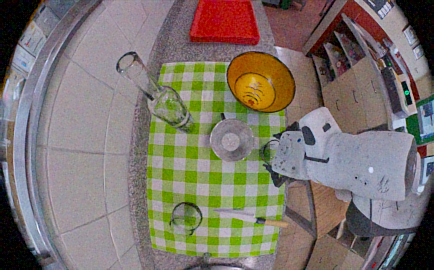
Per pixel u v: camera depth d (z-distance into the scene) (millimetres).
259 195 392
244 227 374
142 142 389
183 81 450
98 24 142
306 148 186
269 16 1656
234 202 388
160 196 389
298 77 1452
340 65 986
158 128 423
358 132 855
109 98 249
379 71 457
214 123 427
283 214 380
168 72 457
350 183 107
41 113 75
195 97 440
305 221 508
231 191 394
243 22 467
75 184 145
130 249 262
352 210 128
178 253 353
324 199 399
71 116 144
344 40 799
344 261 471
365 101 680
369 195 78
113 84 254
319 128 166
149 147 414
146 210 380
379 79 466
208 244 363
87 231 138
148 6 290
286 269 1052
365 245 404
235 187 396
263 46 482
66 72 113
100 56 187
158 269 334
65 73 111
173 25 501
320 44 1199
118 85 275
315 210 394
